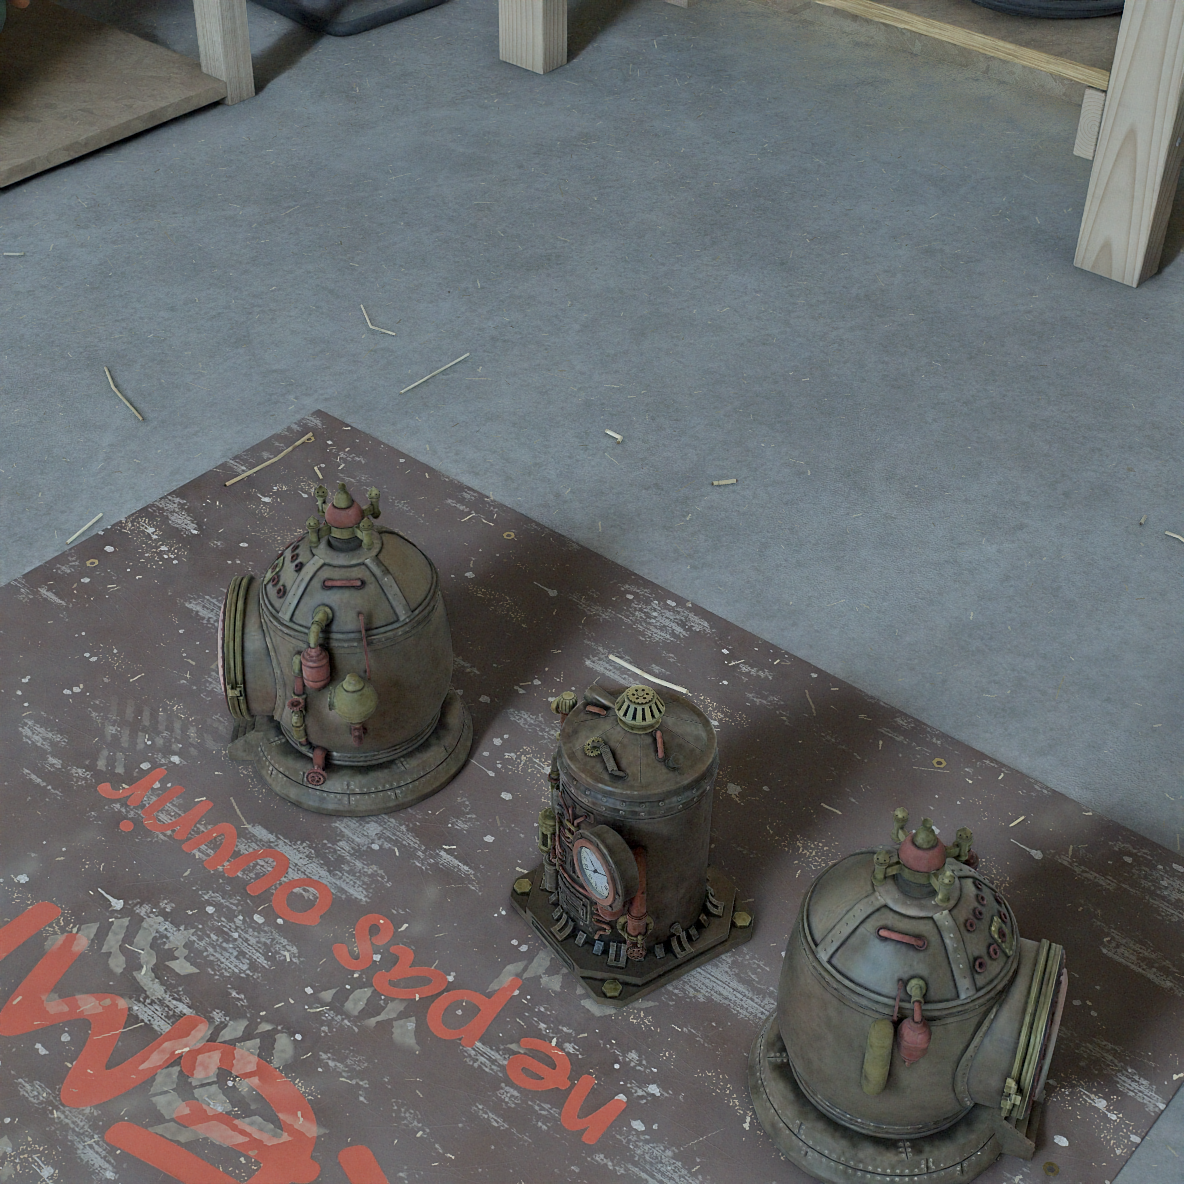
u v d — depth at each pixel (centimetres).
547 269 184.0
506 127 209.5
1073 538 150.4
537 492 154.3
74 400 164.1
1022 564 147.6
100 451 158.0
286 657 119.3
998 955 96.5
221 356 170.3
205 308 177.0
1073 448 160.6
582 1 239.5
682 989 113.4
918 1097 98.2
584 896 112.0
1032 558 148.2
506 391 166.3
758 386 167.6
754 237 189.8
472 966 114.5
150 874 120.1
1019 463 158.6
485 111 212.7
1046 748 130.9
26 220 190.4
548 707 133.2
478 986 113.3
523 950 115.6
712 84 219.6
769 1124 104.8
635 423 162.6
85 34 220.9
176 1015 111.3
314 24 229.4
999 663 138.1
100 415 162.3
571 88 218.1
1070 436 162.0
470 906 118.3
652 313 177.5
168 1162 103.3
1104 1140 105.3
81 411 162.8
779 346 173.1
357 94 215.9
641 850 107.5
